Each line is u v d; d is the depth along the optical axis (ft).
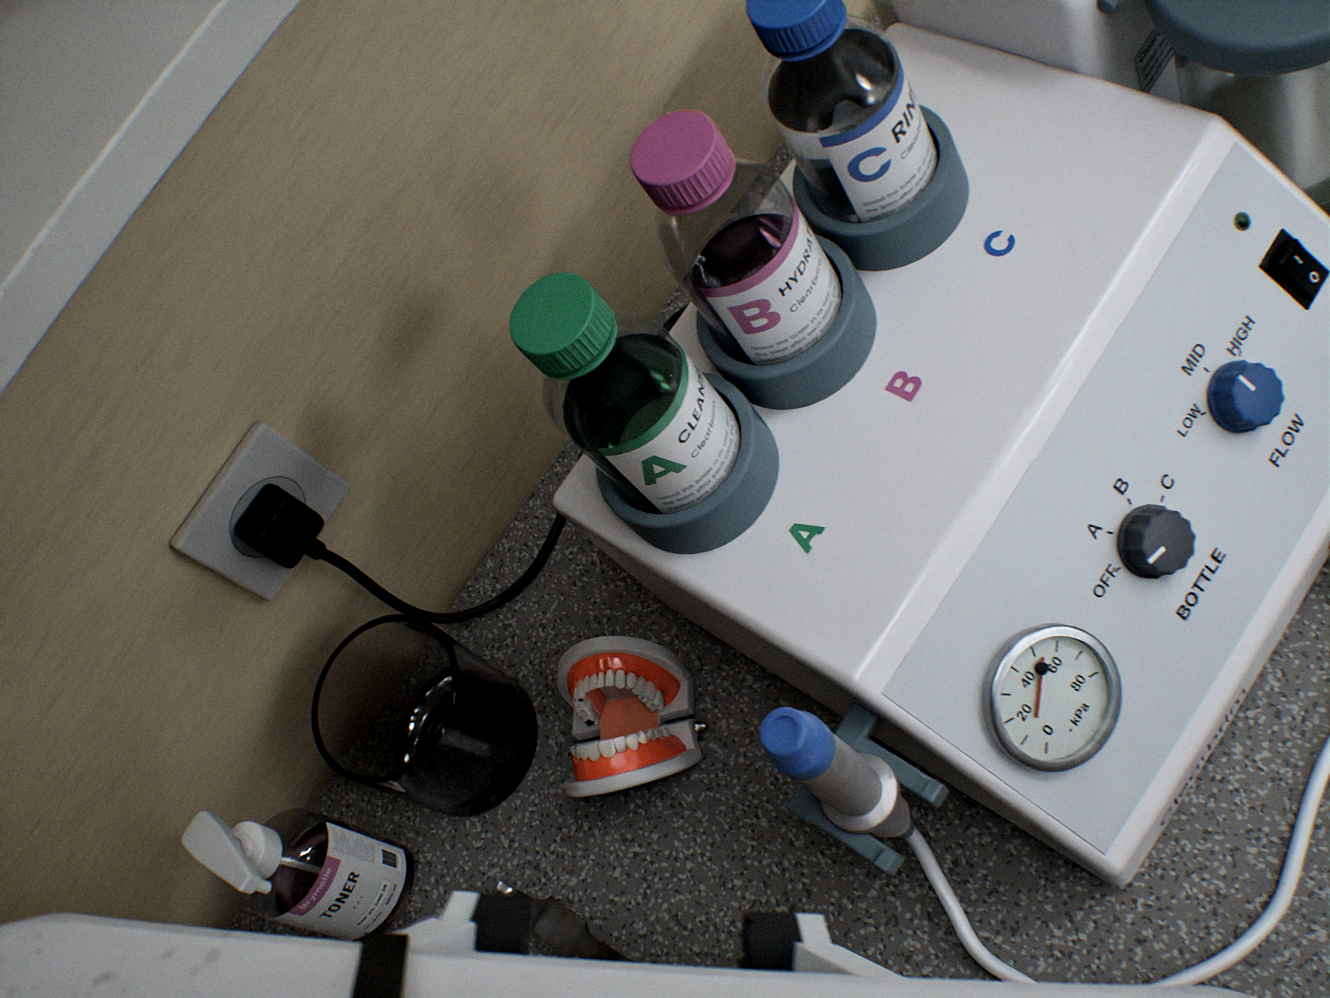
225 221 2.217
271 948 0.650
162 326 2.216
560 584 2.873
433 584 2.986
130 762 2.564
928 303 2.128
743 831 2.490
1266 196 2.059
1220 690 2.057
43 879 2.521
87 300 2.094
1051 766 1.969
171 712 2.589
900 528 1.997
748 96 3.040
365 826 2.837
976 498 1.969
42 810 2.452
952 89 2.275
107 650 2.414
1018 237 2.107
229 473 2.415
